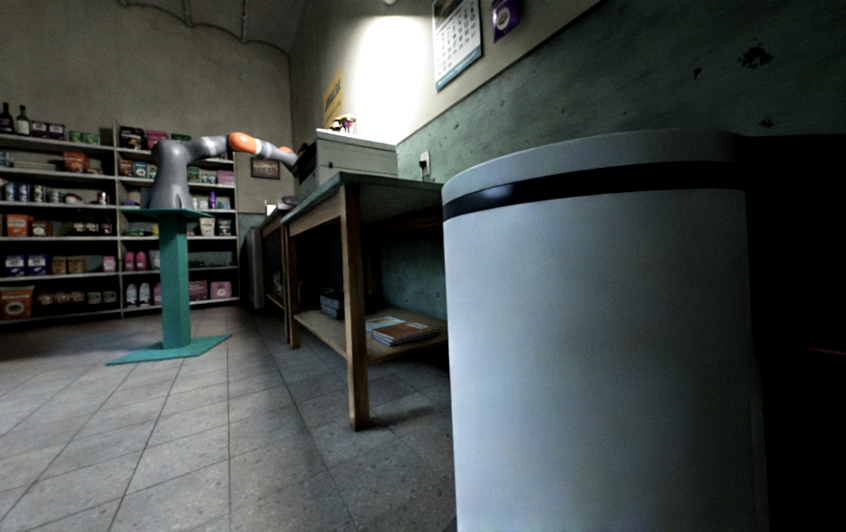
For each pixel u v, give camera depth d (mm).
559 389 230
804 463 438
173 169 1749
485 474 281
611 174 215
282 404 1044
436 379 1192
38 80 2956
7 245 2815
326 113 2901
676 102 678
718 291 212
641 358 211
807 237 208
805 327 210
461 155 1292
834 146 199
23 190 2676
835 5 500
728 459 211
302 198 1661
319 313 1685
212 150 1939
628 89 757
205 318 2788
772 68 559
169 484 686
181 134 3350
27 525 593
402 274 1762
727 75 609
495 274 263
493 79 1127
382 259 1980
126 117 3306
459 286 309
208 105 3731
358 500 616
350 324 860
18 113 2878
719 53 617
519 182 245
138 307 3063
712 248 212
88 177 2935
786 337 216
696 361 209
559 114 913
